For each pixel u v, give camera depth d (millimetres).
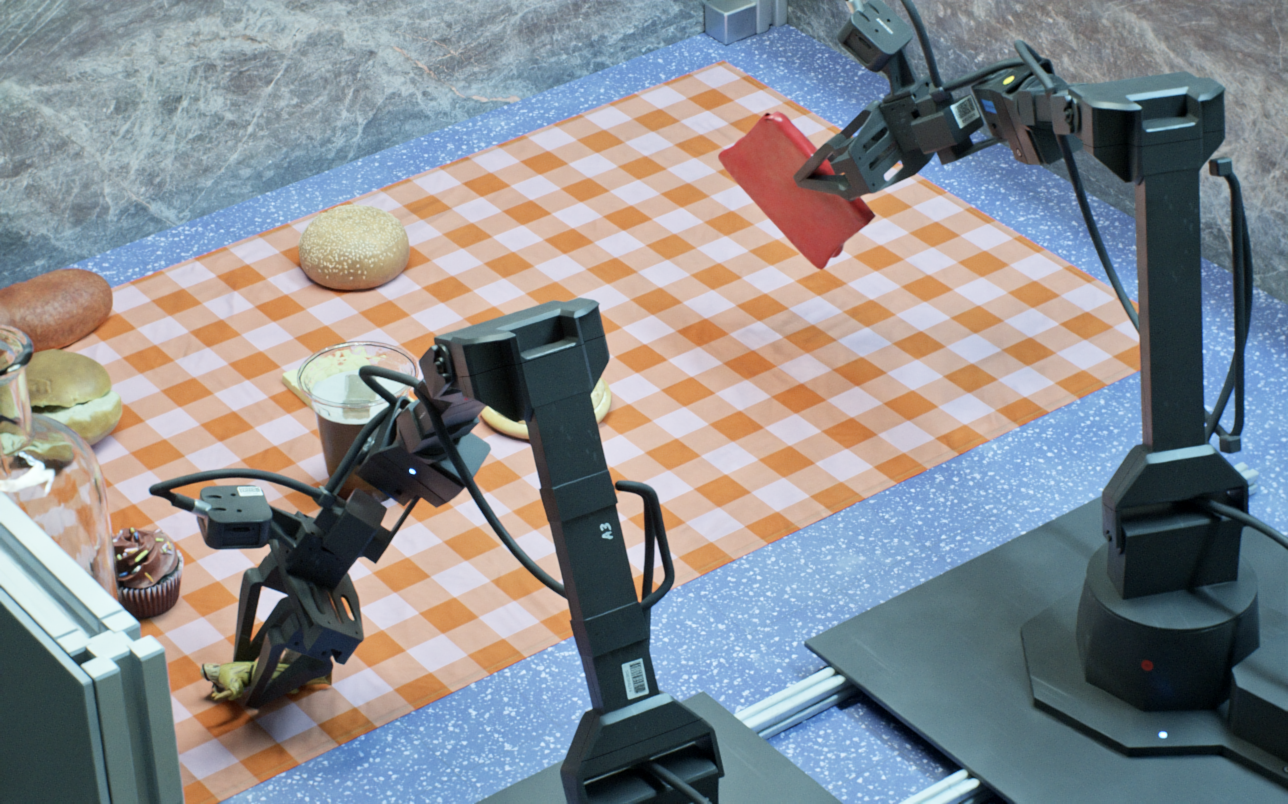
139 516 2669
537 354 2058
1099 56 2989
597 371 2098
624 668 2104
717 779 2133
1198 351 2311
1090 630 2384
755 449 2728
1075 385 2797
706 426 2758
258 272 2986
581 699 2458
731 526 2637
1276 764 2322
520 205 3076
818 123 3195
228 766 2402
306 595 2382
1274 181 2856
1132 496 2330
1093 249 2985
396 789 2377
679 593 2565
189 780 2390
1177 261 2285
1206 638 2342
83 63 2920
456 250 3010
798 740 2412
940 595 2511
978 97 2597
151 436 2766
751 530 2632
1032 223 3027
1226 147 2892
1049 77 2416
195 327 2909
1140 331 2314
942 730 2376
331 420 2620
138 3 2927
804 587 2568
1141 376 2327
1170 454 2329
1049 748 2357
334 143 3133
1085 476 2685
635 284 2952
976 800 2342
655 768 2116
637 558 2604
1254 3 2798
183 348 2881
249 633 2467
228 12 2991
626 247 3007
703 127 3194
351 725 2438
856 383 2807
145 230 3042
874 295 2926
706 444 2736
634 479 2695
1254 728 2332
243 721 2445
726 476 2696
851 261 2976
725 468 2706
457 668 2492
